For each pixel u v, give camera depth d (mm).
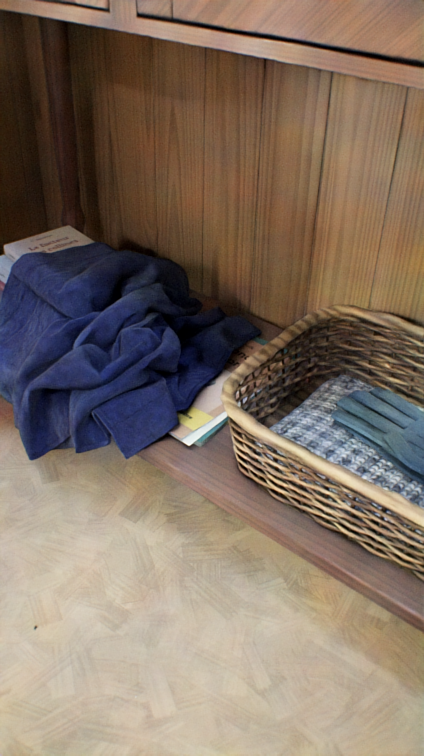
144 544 921
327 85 814
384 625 827
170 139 1013
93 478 1017
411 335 824
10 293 965
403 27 381
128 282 923
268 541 928
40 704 743
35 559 898
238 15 443
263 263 1010
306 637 813
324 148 856
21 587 863
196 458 776
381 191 834
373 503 674
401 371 851
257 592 863
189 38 479
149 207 1110
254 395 858
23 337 925
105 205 1179
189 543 924
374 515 629
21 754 700
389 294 895
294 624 827
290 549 695
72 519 954
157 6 481
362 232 878
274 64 846
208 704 746
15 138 1180
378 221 855
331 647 803
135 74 998
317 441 739
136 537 930
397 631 821
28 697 749
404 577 651
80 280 878
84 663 783
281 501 721
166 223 1102
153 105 1004
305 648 802
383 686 765
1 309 975
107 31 993
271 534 704
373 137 807
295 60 435
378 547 653
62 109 1038
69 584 868
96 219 1212
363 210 862
